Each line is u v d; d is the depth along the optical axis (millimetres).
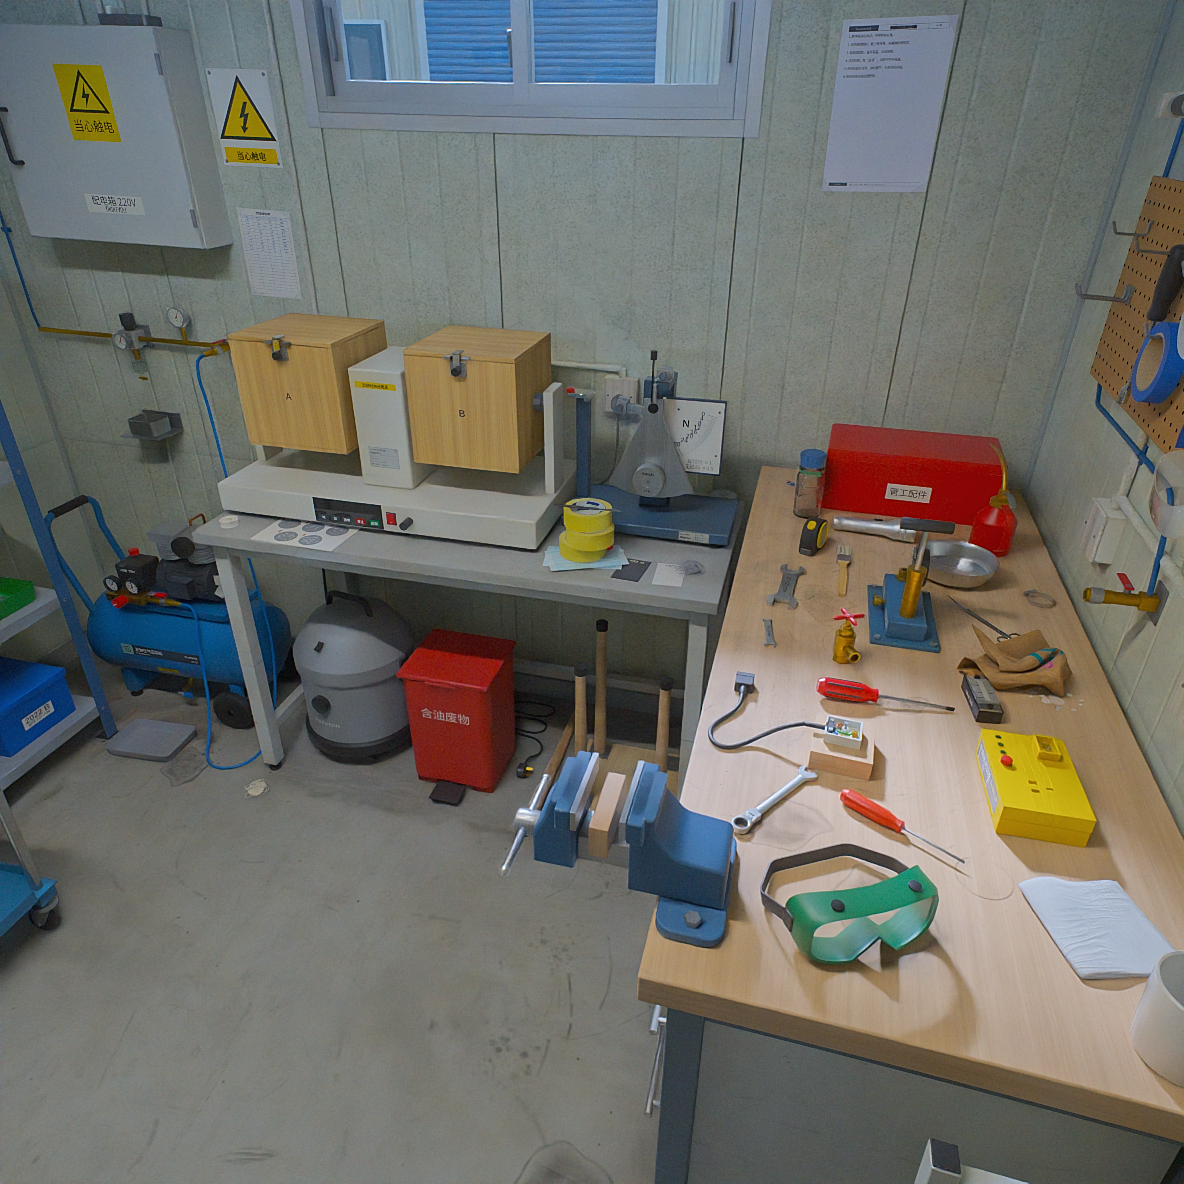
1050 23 1615
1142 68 1614
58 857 2106
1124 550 1394
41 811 2241
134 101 1991
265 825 2197
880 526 1754
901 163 1772
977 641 1426
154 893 2010
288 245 2192
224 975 1823
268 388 1950
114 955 1867
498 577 1831
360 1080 1631
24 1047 1693
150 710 2611
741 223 1900
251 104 2047
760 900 952
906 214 1814
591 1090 1617
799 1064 966
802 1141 1032
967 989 862
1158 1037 780
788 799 1092
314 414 1952
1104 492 1520
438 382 1835
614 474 1980
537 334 1960
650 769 953
